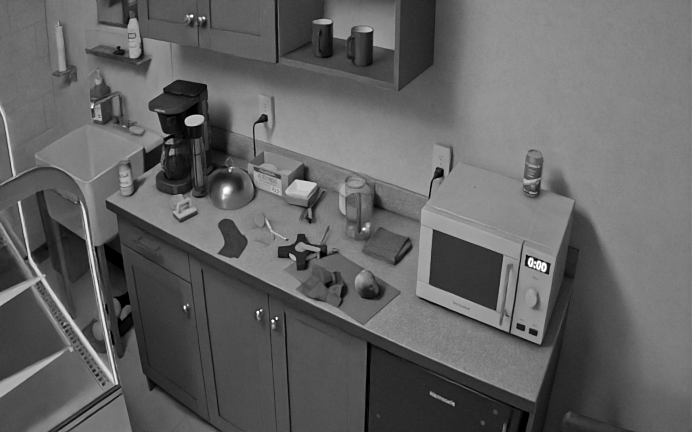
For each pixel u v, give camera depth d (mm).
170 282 2469
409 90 2226
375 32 2211
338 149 2496
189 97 2471
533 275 1708
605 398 2145
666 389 1975
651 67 1685
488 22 1968
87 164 3310
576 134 1913
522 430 1788
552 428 2332
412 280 2065
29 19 3349
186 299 2439
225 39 2203
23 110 3458
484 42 2000
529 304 1720
